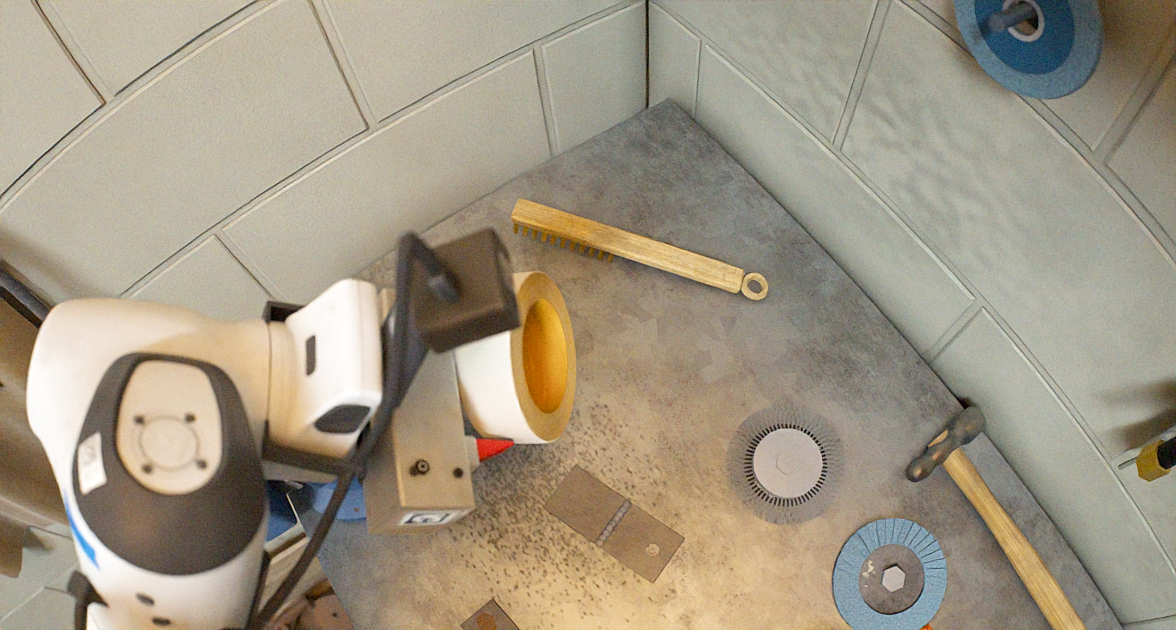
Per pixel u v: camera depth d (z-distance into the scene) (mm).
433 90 643
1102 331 393
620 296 668
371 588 543
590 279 679
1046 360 466
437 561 554
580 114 814
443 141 709
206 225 578
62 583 809
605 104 827
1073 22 260
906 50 437
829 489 560
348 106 590
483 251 274
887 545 533
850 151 569
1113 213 338
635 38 759
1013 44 305
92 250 494
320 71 538
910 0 406
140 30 385
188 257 590
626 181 734
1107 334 389
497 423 396
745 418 603
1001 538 512
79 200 448
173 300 615
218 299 662
